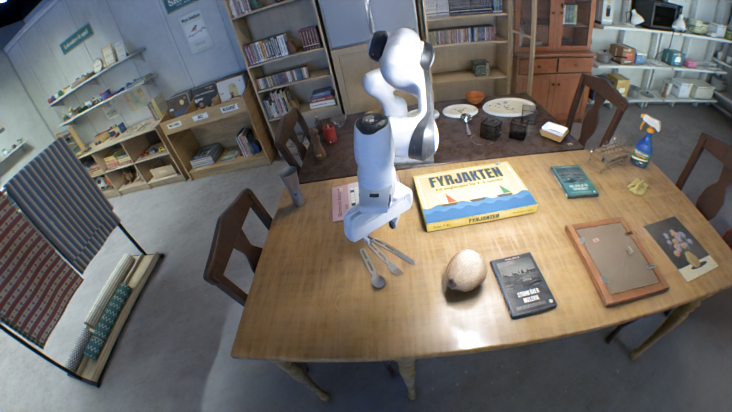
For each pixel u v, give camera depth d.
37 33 2.300
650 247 0.710
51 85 2.806
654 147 2.113
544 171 1.083
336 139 1.603
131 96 3.020
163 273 2.196
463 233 0.945
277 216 1.207
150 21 2.449
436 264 0.878
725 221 1.336
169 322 1.807
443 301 0.781
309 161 1.508
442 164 1.272
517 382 1.164
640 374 0.977
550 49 2.259
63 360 1.635
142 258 2.321
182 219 2.734
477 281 0.729
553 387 1.095
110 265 2.428
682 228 0.710
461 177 1.090
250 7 2.229
